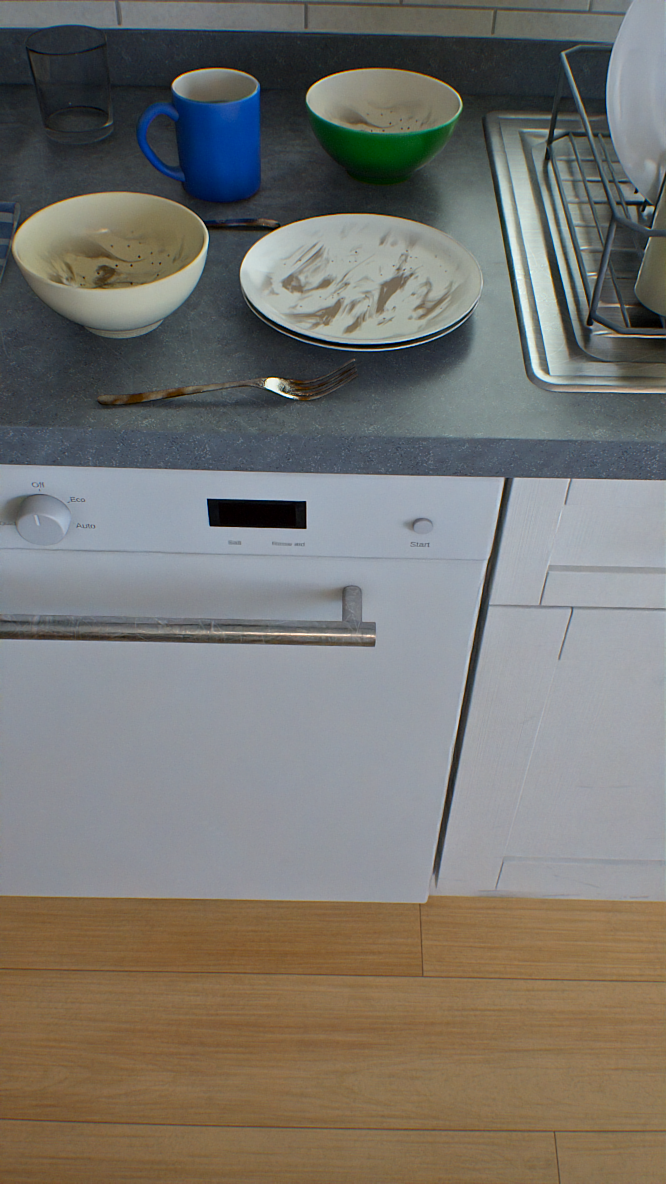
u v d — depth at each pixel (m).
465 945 1.460
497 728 1.089
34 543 0.857
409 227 0.940
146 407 0.797
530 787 1.188
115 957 1.438
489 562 0.937
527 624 0.966
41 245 0.861
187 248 0.874
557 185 1.023
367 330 0.848
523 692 1.043
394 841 1.265
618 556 0.912
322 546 0.887
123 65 1.170
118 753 1.132
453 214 1.006
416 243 0.933
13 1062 1.341
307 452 0.791
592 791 1.192
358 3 1.128
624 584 0.925
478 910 1.495
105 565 0.916
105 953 1.441
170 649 1.001
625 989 1.423
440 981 1.425
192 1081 1.331
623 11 1.129
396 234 0.940
